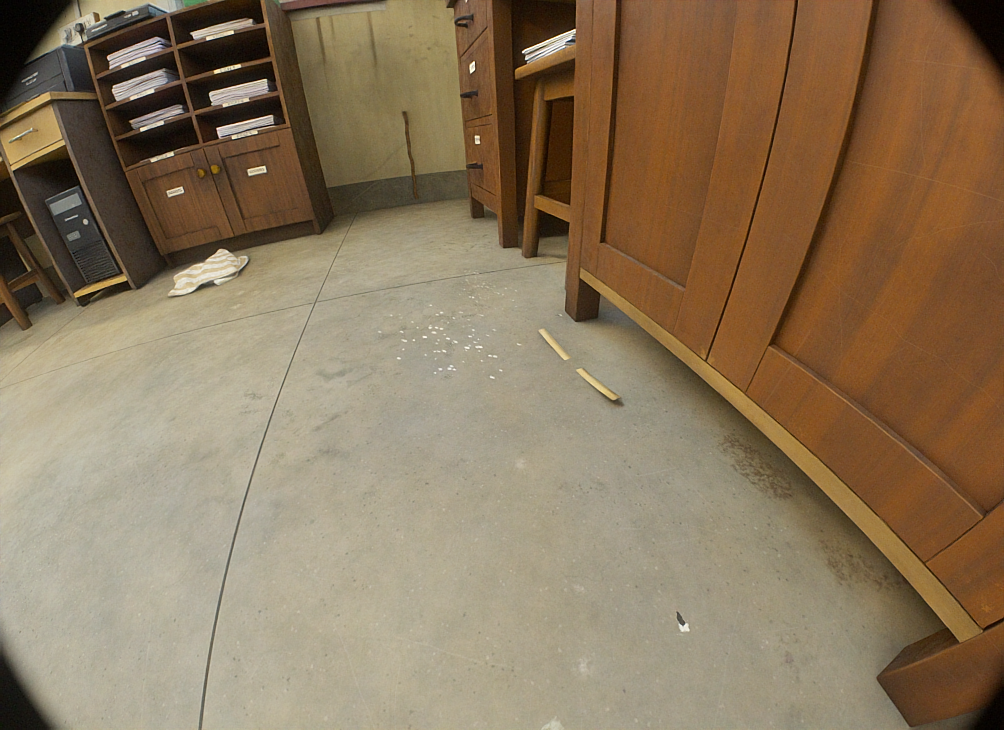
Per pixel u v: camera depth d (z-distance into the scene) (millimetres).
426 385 502
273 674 215
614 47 334
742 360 291
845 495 213
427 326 645
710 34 226
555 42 516
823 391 220
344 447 410
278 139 1073
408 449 405
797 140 191
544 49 552
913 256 148
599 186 449
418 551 305
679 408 442
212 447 411
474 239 1110
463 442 412
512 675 224
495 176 921
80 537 286
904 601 218
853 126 157
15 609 200
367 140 1492
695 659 221
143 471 373
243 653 225
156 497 343
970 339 127
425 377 518
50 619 206
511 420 439
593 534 313
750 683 201
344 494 356
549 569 288
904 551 169
